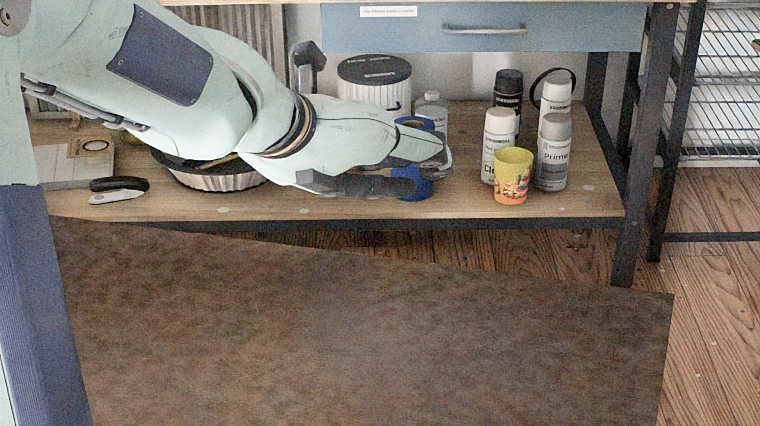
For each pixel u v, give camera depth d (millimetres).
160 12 619
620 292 1953
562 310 1912
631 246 2562
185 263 2041
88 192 2583
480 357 1809
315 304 1934
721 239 2704
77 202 2547
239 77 734
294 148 826
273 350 1829
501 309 1917
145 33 584
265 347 1836
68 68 554
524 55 2928
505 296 1948
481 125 2841
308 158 845
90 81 582
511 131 2508
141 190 2546
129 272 2018
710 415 2277
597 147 2741
